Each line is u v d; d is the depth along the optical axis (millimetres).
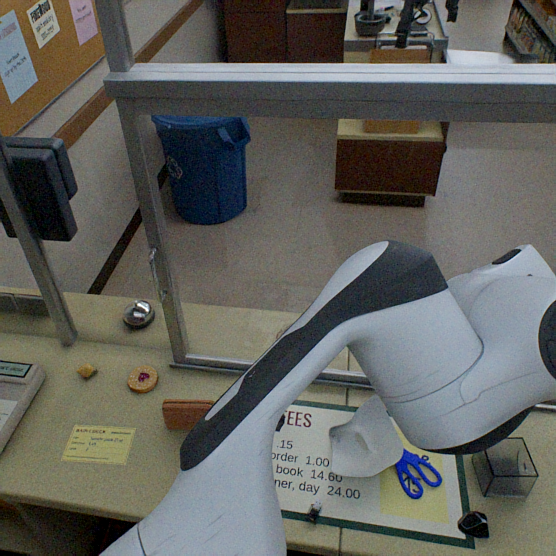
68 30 2384
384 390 423
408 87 737
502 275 490
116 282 2965
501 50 5404
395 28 3435
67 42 2383
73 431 1137
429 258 412
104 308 1430
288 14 4583
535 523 932
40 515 1200
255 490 361
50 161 1060
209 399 1179
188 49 4144
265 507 362
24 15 2063
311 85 761
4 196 1056
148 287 2914
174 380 1227
